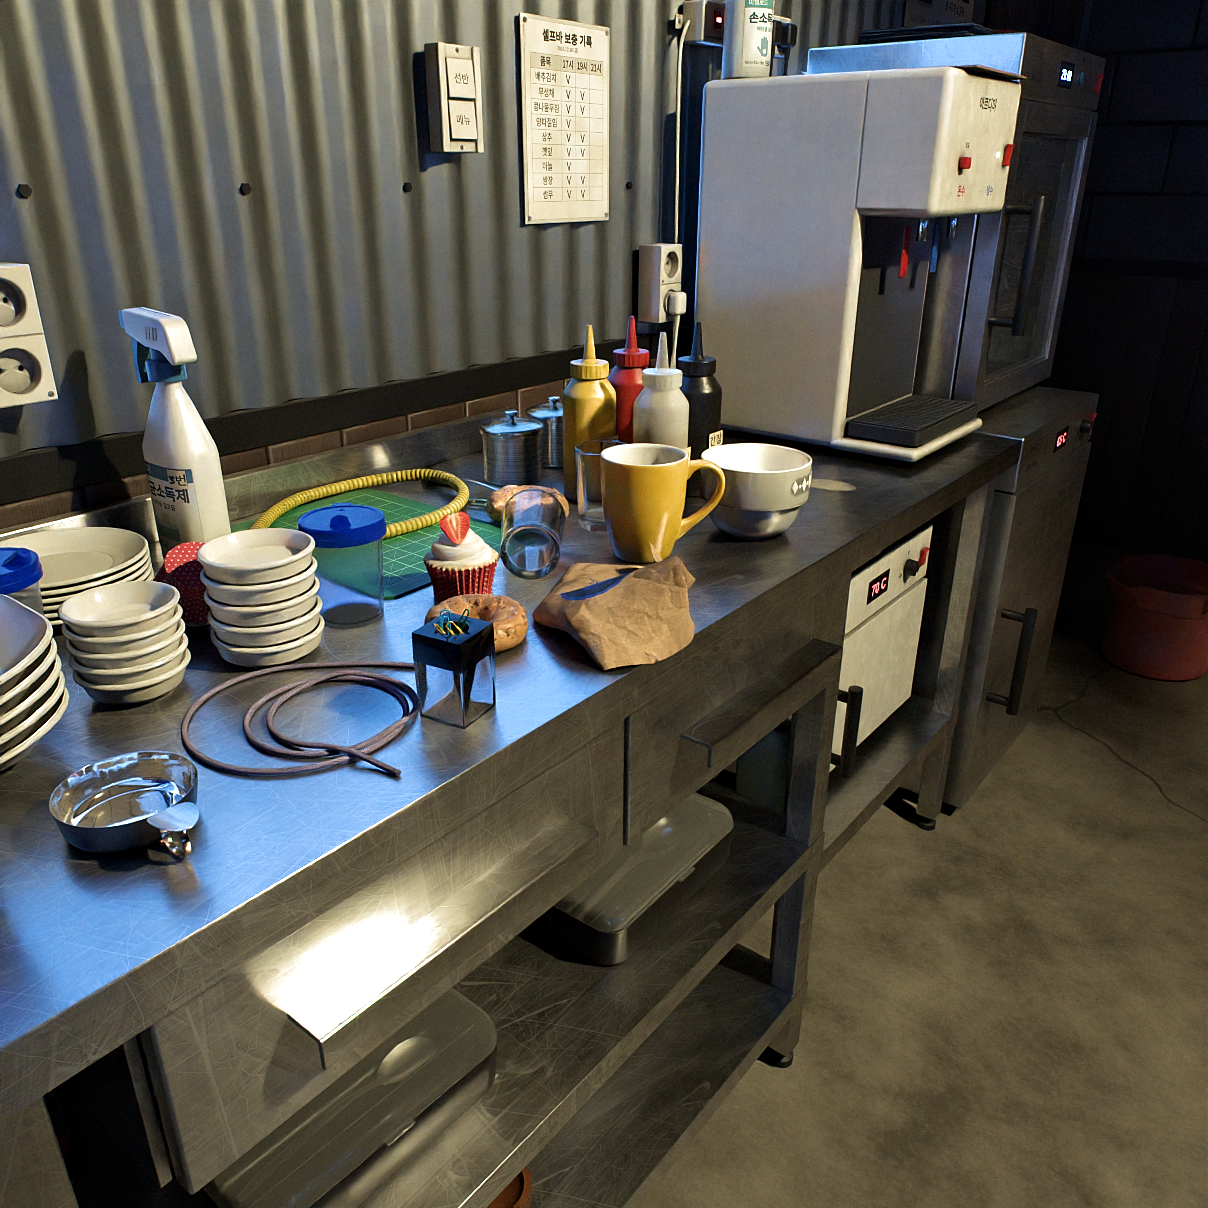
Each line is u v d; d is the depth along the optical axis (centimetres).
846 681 159.7
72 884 55.2
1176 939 171.5
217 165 104.4
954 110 134.2
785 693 97.6
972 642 188.3
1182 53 294.6
